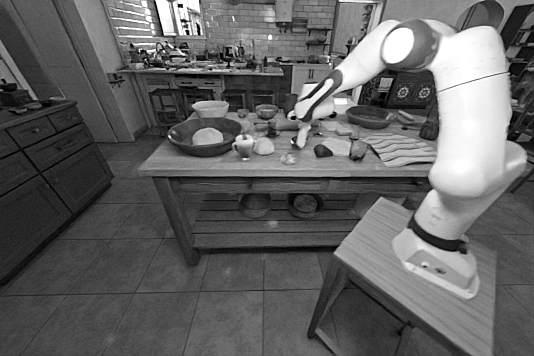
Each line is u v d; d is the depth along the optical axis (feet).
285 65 13.351
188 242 4.014
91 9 7.512
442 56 1.387
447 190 1.347
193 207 6.044
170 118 10.725
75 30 7.111
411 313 1.645
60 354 3.198
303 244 4.286
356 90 16.688
